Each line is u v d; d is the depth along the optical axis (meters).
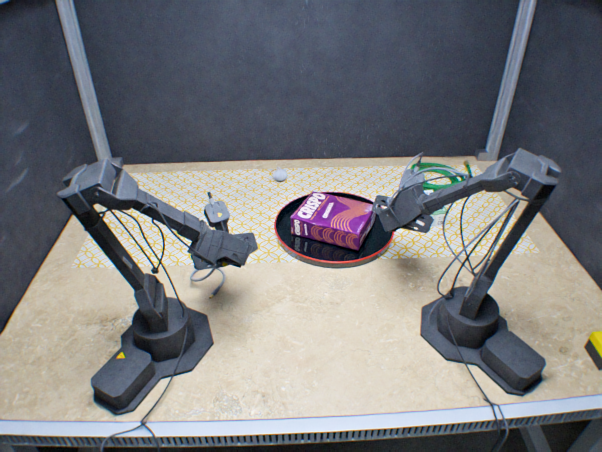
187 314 0.958
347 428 0.833
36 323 1.037
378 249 1.258
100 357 0.960
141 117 1.576
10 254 1.064
